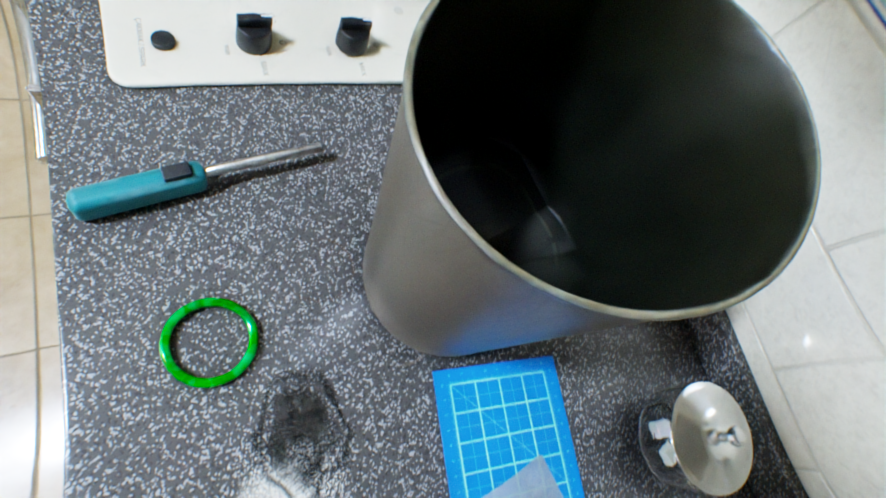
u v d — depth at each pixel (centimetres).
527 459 45.1
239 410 38.5
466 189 40.8
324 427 40.2
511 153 43.7
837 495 47.2
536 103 39.0
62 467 102.1
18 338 107.3
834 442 46.3
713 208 32.0
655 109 36.3
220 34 49.4
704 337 55.8
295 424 39.5
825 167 43.3
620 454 48.9
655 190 37.4
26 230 115.1
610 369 52.2
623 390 51.8
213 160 45.1
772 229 25.8
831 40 41.7
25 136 122.6
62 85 42.7
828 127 42.6
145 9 47.4
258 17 47.3
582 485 46.3
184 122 45.5
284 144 48.2
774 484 50.5
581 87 37.4
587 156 41.6
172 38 46.7
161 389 37.2
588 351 52.0
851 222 42.2
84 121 42.2
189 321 39.6
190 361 38.6
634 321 20.6
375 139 52.2
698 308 19.3
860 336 43.0
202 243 42.1
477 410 45.1
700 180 34.0
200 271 41.3
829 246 44.1
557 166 43.8
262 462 37.7
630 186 39.4
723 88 32.6
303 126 49.7
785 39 44.6
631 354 53.8
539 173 45.1
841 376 44.8
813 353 46.6
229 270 42.1
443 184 39.6
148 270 39.8
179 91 46.4
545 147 43.0
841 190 42.5
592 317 19.6
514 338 28.2
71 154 40.9
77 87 43.1
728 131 32.6
